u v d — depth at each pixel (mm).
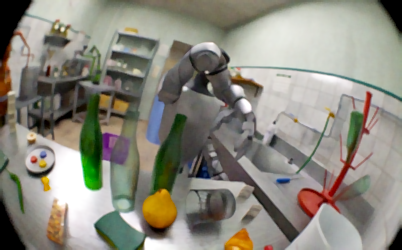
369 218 272
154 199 241
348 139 619
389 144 283
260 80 1652
